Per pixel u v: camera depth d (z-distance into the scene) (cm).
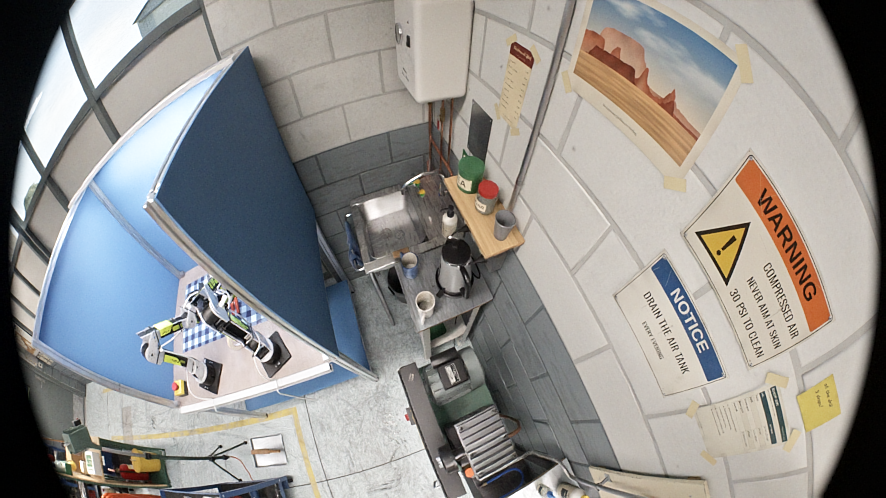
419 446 148.9
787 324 10.9
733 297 20.6
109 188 42.5
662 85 24.0
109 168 38.4
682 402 31.0
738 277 19.6
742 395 17.7
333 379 147.5
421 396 74.3
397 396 165.8
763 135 11.7
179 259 95.6
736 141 16.0
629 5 22.0
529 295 84.9
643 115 29.4
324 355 90.0
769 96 8.8
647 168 32.3
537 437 108.7
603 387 55.7
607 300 49.8
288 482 118.4
